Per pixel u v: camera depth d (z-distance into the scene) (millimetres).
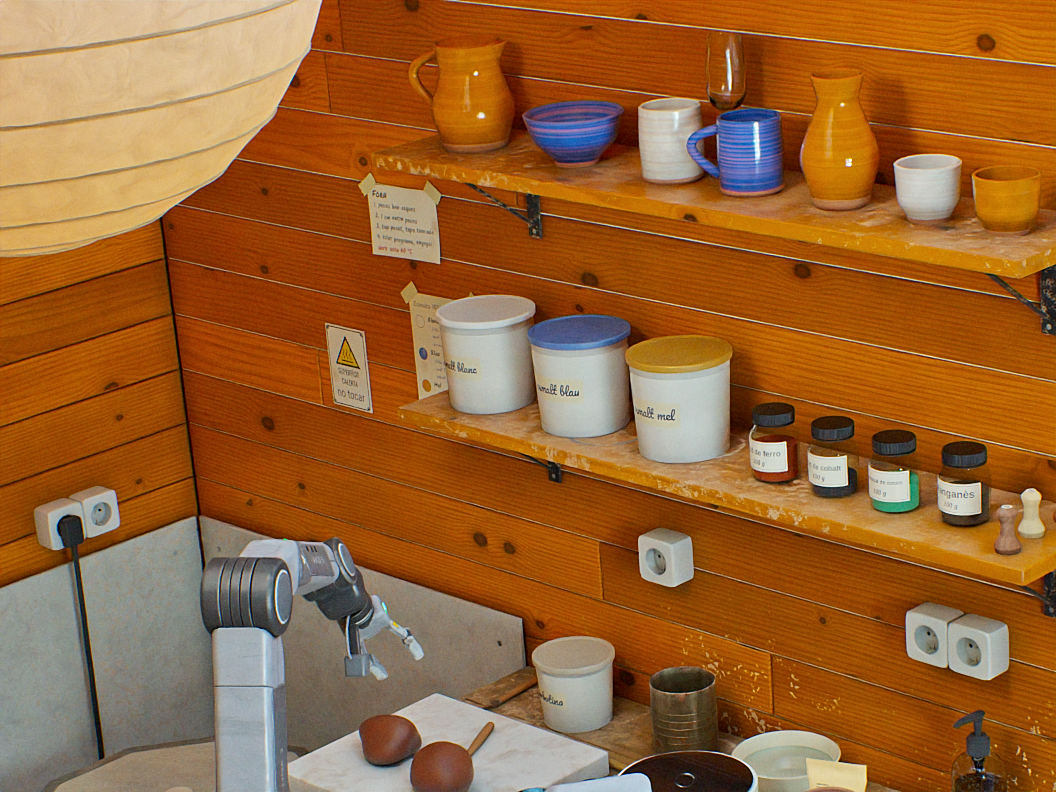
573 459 3492
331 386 4135
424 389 3977
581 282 3673
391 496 4115
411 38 3762
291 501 4301
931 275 3242
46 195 2069
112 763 4179
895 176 3058
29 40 1958
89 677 4335
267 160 4074
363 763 3640
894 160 3227
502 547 3967
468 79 3505
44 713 4318
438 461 4009
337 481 4199
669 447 3417
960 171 3046
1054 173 3070
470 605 4029
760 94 3343
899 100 3194
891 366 3331
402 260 3925
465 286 3845
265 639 2705
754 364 3493
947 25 3111
